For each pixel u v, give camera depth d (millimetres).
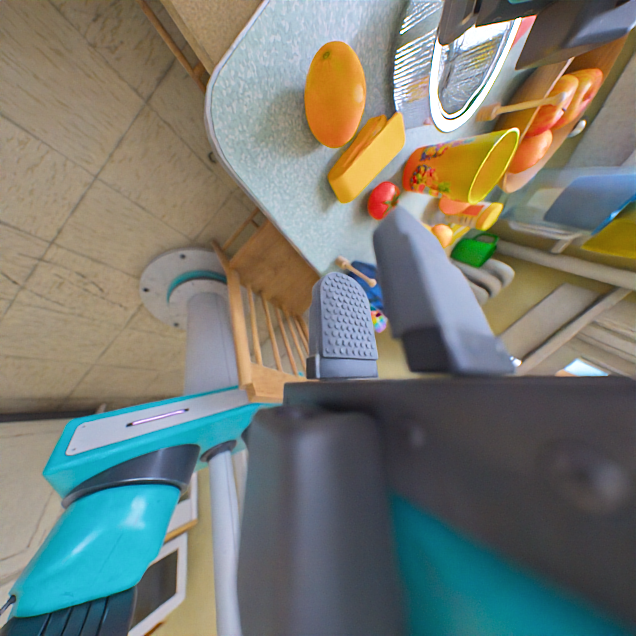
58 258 618
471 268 663
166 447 320
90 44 433
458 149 230
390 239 50
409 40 177
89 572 219
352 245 344
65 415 949
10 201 507
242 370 299
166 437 302
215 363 530
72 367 852
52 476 228
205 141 624
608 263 548
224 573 298
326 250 319
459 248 562
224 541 323
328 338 76
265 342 1450
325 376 71
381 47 188
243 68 151
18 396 812
